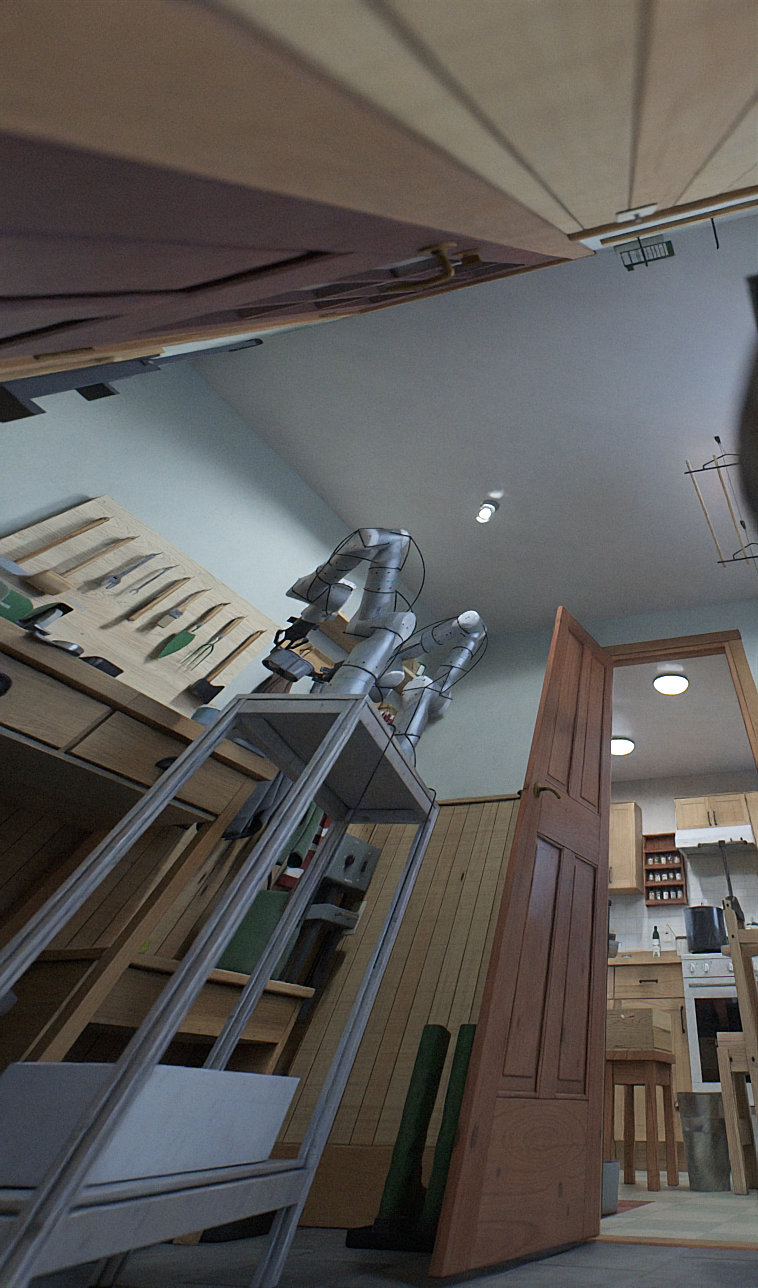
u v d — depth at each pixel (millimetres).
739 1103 2320
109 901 1437
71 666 1150
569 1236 1159
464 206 389
